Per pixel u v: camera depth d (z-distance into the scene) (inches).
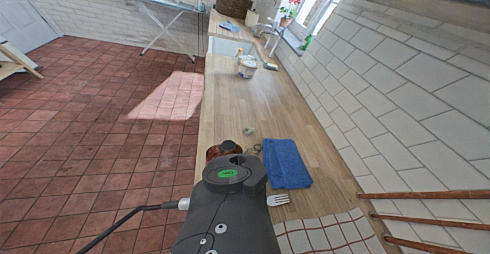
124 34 86.23
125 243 33.93
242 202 3.87
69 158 42.69
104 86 64.40
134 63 80.82
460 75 13.67
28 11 66.15
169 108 64.98
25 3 64.85
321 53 30.85
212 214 3.35
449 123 14.13
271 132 24.96
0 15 57.65
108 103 58.96
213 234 2.76
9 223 31.74
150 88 70.62
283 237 14.98
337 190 20.39
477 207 12.45
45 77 59.92
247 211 3.54
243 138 22.56
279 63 47.34
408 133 16.94
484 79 12.50
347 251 15.56
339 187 20.80
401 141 17.51
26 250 29.91
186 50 93.14
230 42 55.73
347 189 20.90
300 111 31.48
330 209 18.27
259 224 3.26
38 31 70.34
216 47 56.96
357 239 16.62
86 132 49.01
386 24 19.94
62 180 38.89
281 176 18.92
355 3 24.45
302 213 17.11
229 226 2.95
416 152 16.21
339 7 27.37
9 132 43.48
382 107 19.59
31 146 42.39
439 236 14.35
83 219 34.90
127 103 61.20
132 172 44.29
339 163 23.95
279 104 31.32
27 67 54.07
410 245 15.17
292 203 17.61
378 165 19.67
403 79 17.65
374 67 20.80
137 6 74.81
